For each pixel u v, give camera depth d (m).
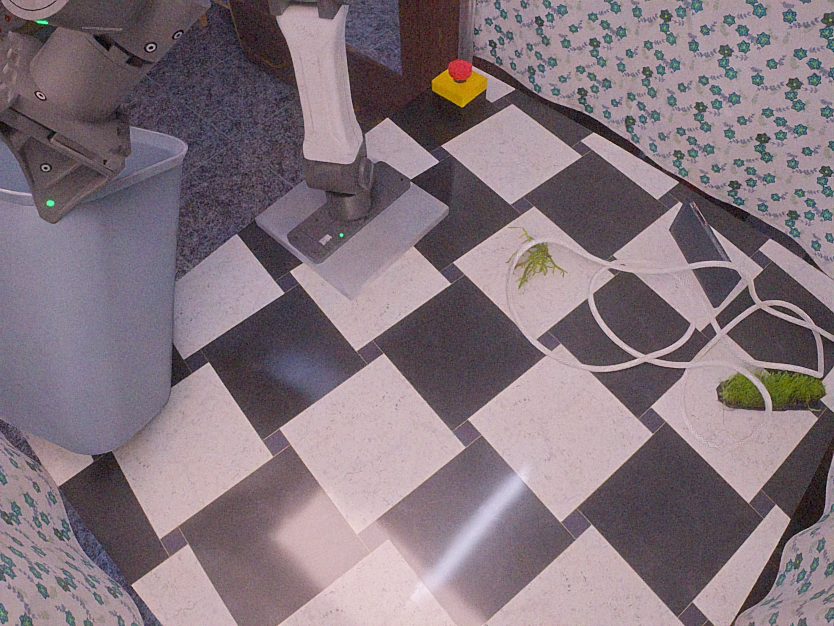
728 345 0.747
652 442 0.696
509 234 0.856
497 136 0.957
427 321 0.788
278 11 0.545
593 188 0.897
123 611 0.579
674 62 0.780
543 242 0.800
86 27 0.266
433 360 0.759
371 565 0.637
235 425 0.722
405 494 0.675
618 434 0.703
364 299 0.808
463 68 0.928
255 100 2.311
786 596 0.553
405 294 0.810
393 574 0.632
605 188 0.896
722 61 0.719
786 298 0.790
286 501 0.674
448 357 0.761
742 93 0.732
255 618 0.611
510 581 0.624
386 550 0.645
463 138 0.957
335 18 0.549
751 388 0.678
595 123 1.447
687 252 0.811
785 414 0.706
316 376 0.753
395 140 0.958
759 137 0.761
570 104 0.984
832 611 0.432
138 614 0.608
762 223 1.468
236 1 2.049
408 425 0.717
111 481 0.689
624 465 0.683
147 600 0.620
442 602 0.616
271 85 2.354
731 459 0.681
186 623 0.608
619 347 0.761
